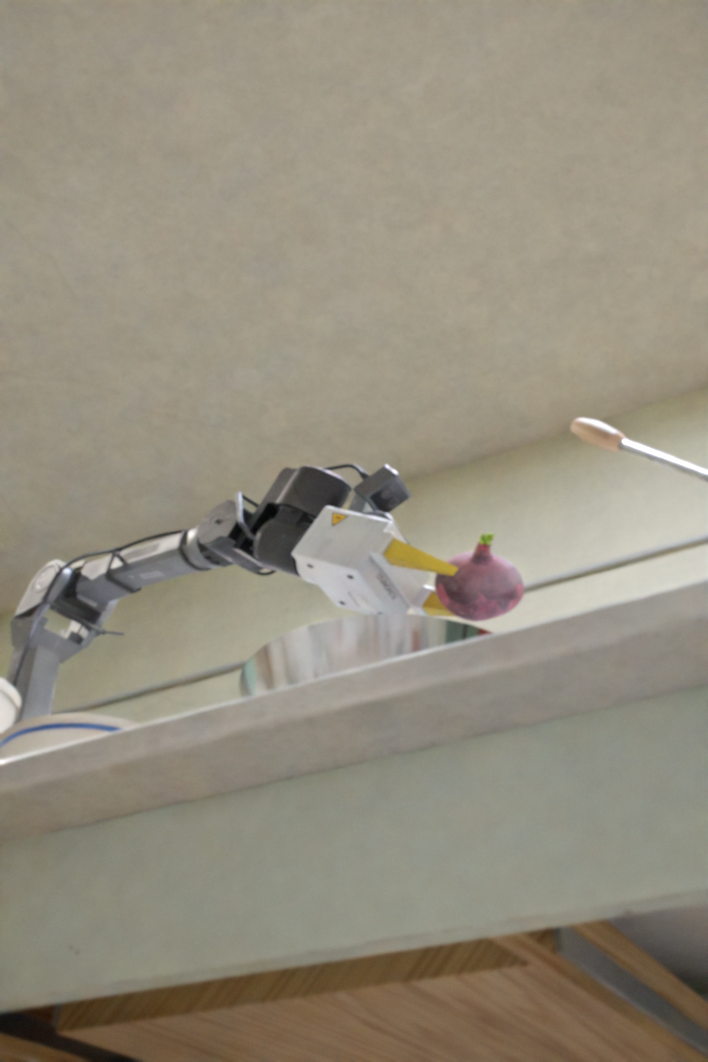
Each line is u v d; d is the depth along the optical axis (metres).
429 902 0.613
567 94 2.770
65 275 3.223
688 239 3.119
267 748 0.688
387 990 0.750
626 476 3.479
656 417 3.594
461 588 0.910
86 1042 0.951
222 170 2.945
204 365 3.506
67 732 0.822
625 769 0.611
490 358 3.481
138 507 4.073
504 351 3.457
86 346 3.443
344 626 0.810
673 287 3.255
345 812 0.681
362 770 0.697
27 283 3.247
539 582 3.317
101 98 2.781
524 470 3.718
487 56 2.691
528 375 3.539
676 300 3.294
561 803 0.616
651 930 0.960
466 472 3.850
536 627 0.618
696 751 0.599
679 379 3.552
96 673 4.059
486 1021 0.813
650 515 3.324
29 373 3.535
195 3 2.589
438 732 0.671
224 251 3.155
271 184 2.979
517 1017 0.804
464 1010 0.789
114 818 0.770
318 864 0.664
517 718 0.657
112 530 4.182
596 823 0.598
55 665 1.230
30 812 0.765
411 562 0.921
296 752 0.692
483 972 0.717
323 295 3.281
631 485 3.443
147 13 2.608
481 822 0.631
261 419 3.702
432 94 2.771
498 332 3.395
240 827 0.712
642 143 2.879
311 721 0.660
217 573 4.124
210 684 3.730
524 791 0.632
